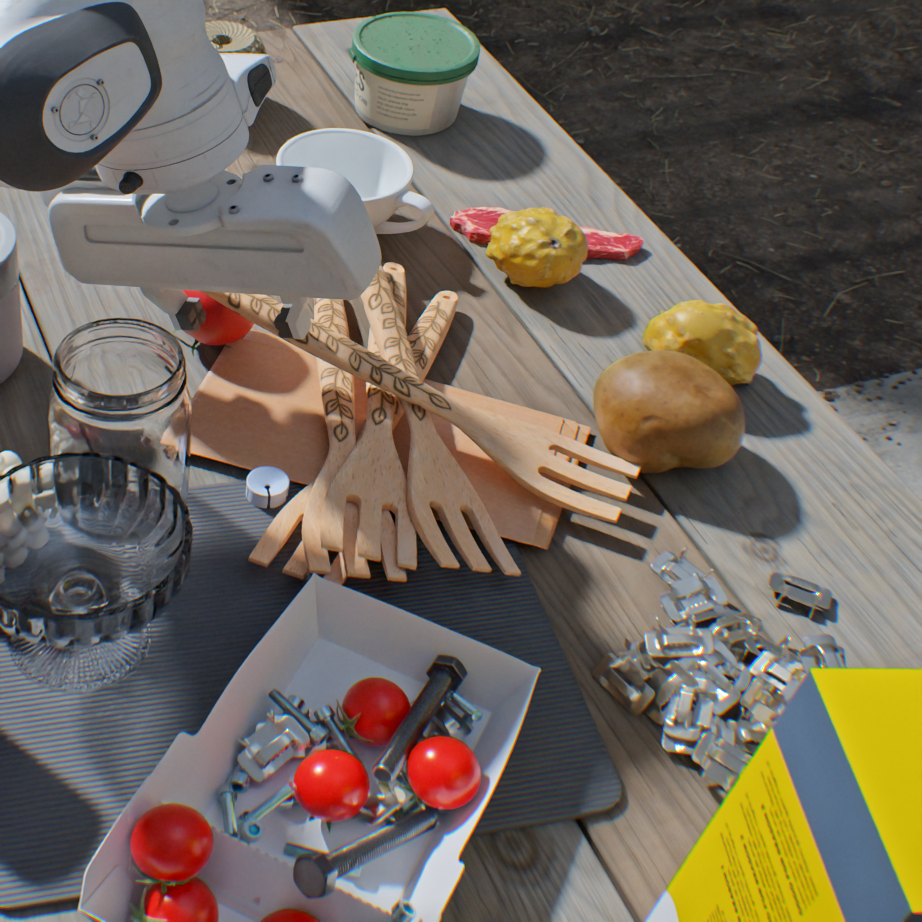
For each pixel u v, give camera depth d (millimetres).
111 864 639
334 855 648
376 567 838
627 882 698
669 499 904
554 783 734
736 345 952
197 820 641
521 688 746
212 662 778
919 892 430
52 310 1007
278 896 656
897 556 879
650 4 3134
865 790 457
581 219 1139
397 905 629
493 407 950
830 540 885
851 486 924
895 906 434
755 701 764
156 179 790
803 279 2378
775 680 784
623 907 688
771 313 2301
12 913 665
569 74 2867
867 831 451
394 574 797
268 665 748
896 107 2852
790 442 952
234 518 860
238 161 1171
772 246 2446
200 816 646
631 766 750
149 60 720
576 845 712
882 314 2317
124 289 1031
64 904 671
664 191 2558
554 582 844
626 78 2866
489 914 681
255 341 993
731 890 541
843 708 481
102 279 904
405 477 865
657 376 893
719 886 552
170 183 792
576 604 832
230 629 796
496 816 717
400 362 926
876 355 2234
